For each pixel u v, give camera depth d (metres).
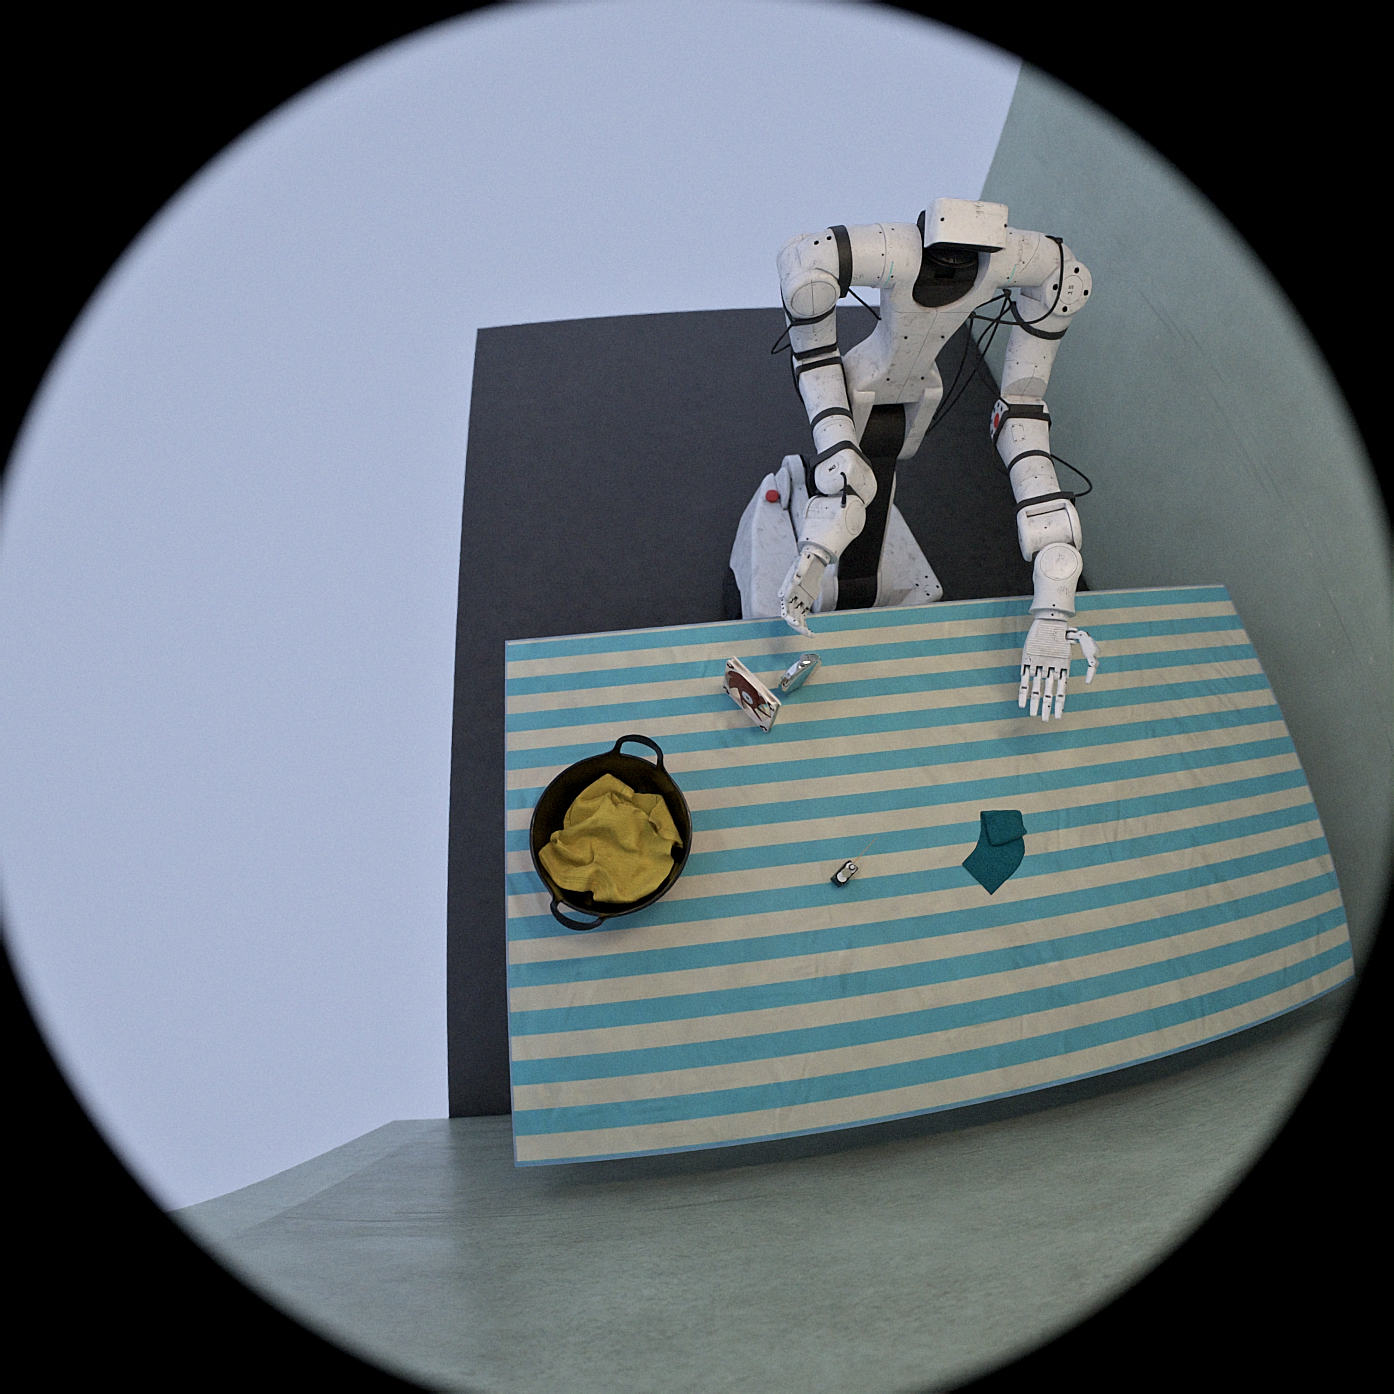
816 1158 0.948
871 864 1.060
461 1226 0.778
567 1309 0.539
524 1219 0.799
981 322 2.625
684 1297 0.551
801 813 1.092
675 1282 0.585
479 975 1.672
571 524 2.254
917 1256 0.569
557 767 1.118
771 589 1.713
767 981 0.987
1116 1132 0.796
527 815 1.084
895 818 1.091
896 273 0.962
